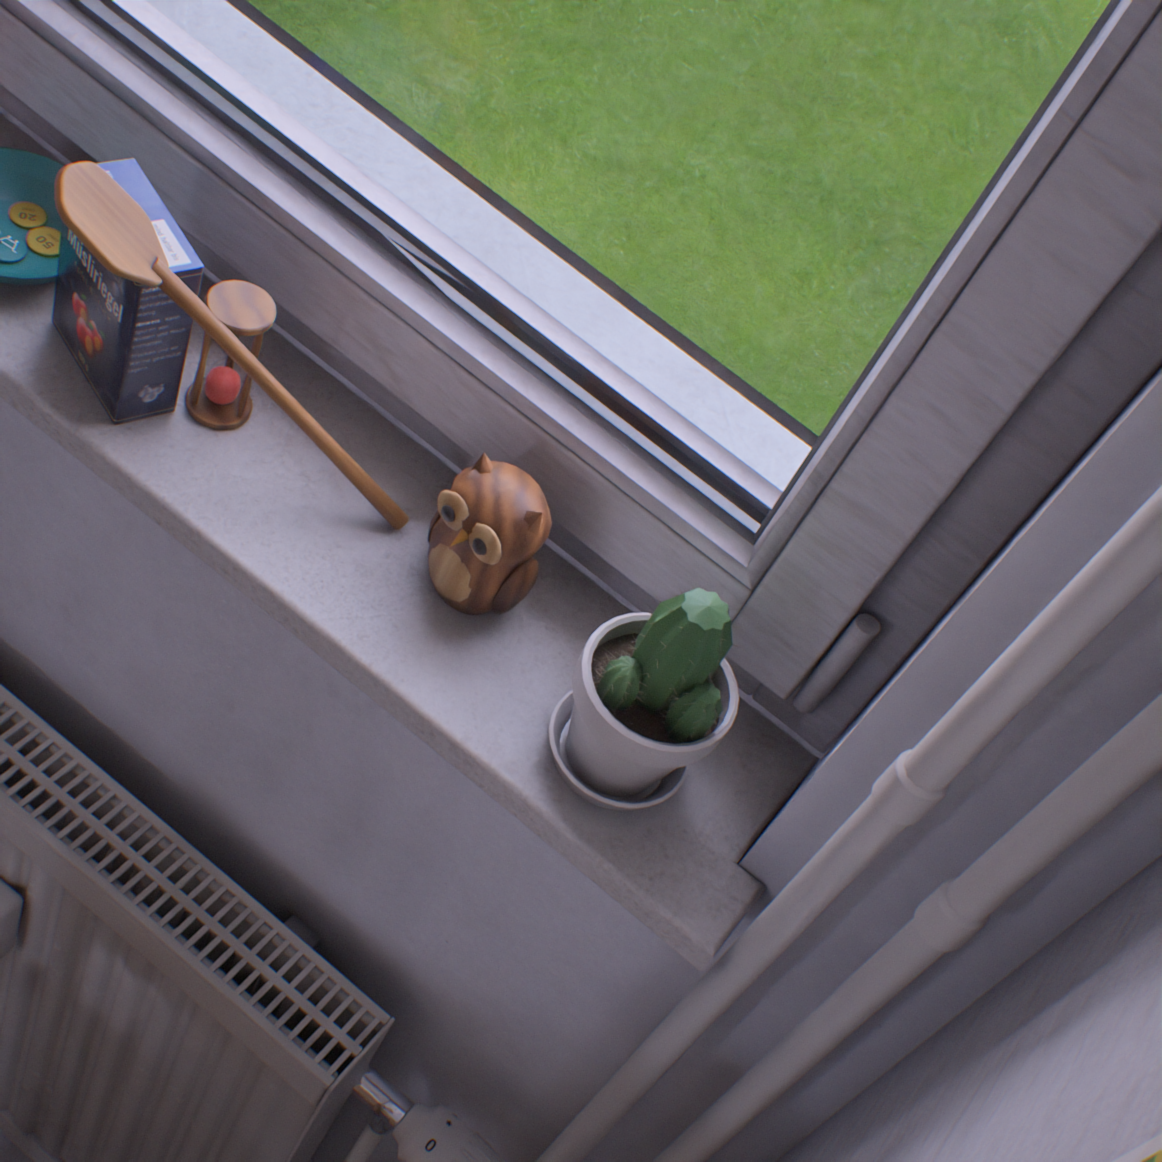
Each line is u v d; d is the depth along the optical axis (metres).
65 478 1.183
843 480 0.897
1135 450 0.697
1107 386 0.804
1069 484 0.723
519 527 0.967
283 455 1.065
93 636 1.288
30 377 1.041
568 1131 1.182
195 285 0.972
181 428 1.053
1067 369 0.811
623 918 1.095
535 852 1.111
